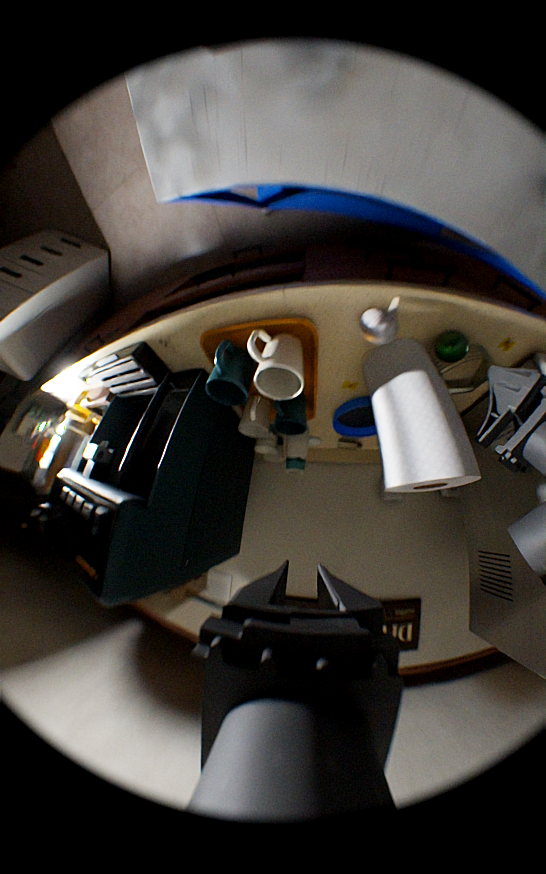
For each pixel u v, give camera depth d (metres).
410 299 0.171
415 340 0.223
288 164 0.081
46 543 0.792
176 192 0.095
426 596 0.380
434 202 0.084
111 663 0.272
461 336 0.166
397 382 0.203
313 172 0.087
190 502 0.282
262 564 0.536
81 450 0.471
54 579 0.518
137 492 0.249
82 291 0.503
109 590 0.112
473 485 0.305
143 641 0.483
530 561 0.057
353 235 0.546
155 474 0.220
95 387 0.410
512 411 0.103
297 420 0.335
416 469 0.152
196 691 0.312
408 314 0.190
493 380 0.140
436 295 0.155
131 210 0.375
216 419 0.377
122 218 0.392
